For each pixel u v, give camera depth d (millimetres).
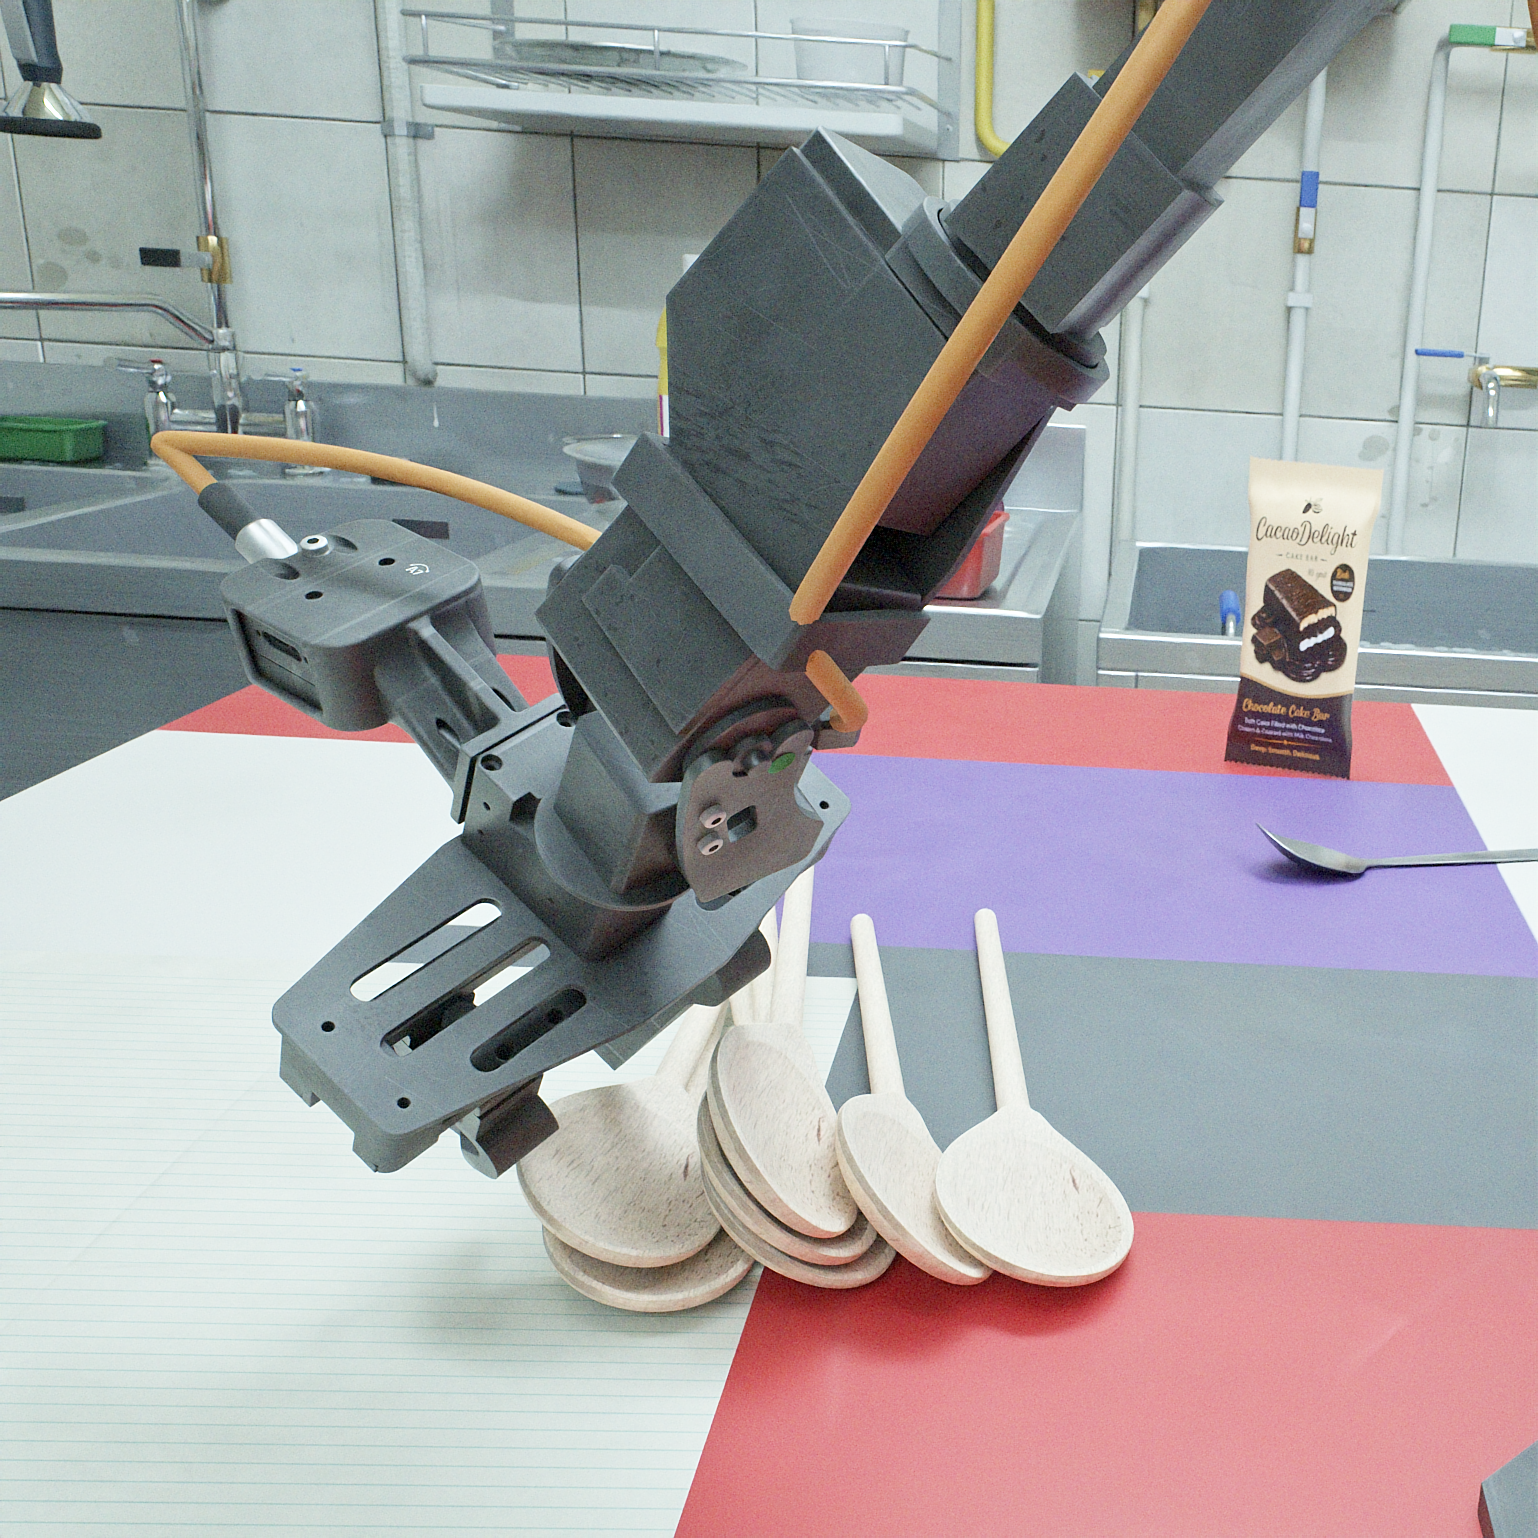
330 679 405
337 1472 408
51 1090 573
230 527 427
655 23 1855
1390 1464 434
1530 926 801
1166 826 910
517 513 411
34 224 1913
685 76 1620
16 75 1865
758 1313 479
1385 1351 479
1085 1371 463
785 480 324
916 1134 544
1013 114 1887
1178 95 292
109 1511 392
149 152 1891
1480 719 1170
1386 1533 410
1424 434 1999
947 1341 472
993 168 298
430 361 1944
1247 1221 540
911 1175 525
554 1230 449
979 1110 599
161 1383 435
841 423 319
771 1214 474
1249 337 1963
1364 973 736
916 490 334
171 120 1881
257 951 689
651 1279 475
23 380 1950
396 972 677
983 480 350
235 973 668
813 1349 465
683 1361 456
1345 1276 514
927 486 336
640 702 343
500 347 1958
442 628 420
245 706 1021
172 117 1880
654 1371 451
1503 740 1120
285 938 703
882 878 810
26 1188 516
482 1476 410
